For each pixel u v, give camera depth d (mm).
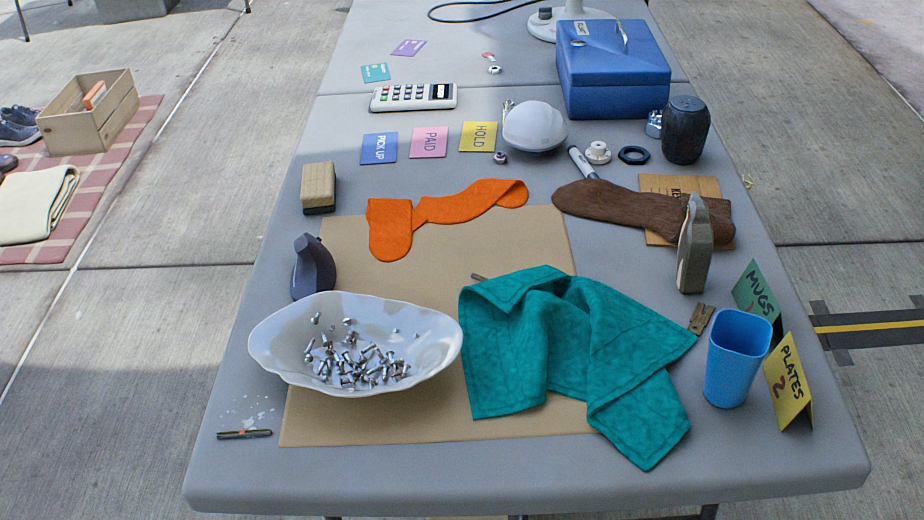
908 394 1652
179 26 3867
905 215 2213
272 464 754
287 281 985
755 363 712
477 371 839
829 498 1457
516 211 1081
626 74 1221
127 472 1610
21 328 2011
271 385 842
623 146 1209
